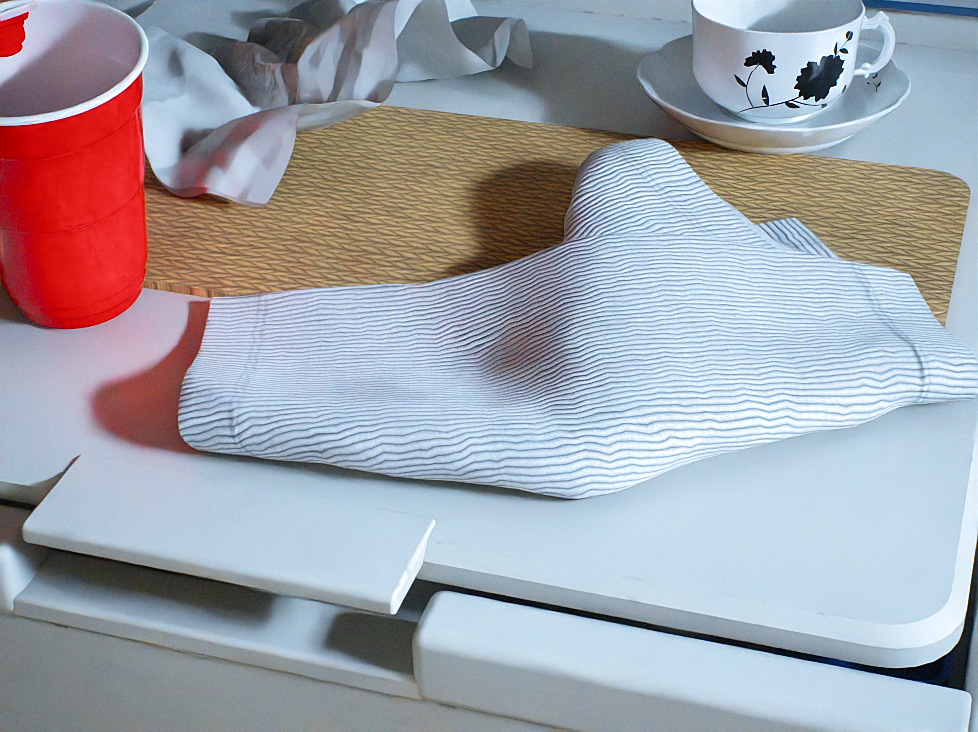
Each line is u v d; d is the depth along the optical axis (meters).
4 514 0.684
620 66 0.990
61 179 0.707
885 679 0.598
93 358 0.753
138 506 0.666
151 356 0.753
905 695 0.591
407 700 0.643
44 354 0.756
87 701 0.700
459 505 0.663
